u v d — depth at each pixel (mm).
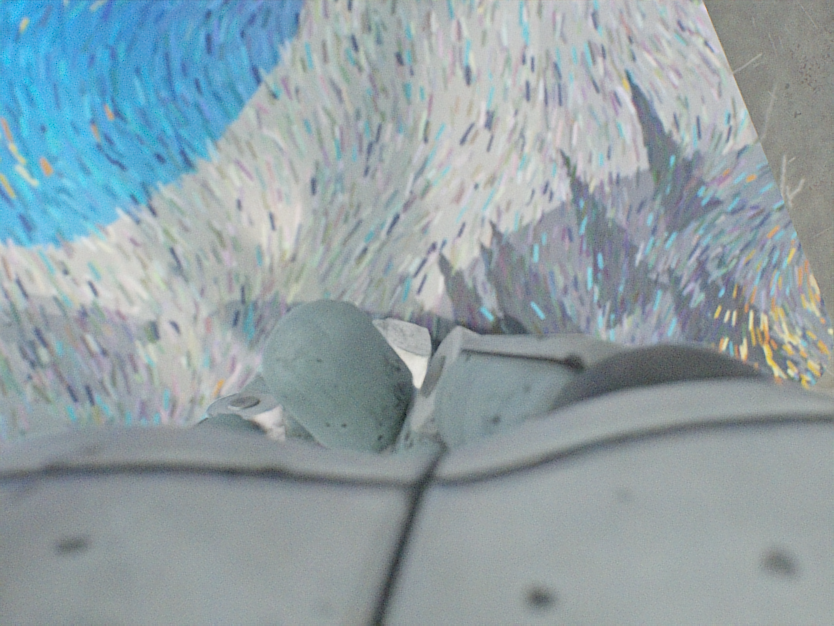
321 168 160
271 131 156
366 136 162
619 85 175
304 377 89
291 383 90
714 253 190
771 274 196
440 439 88
